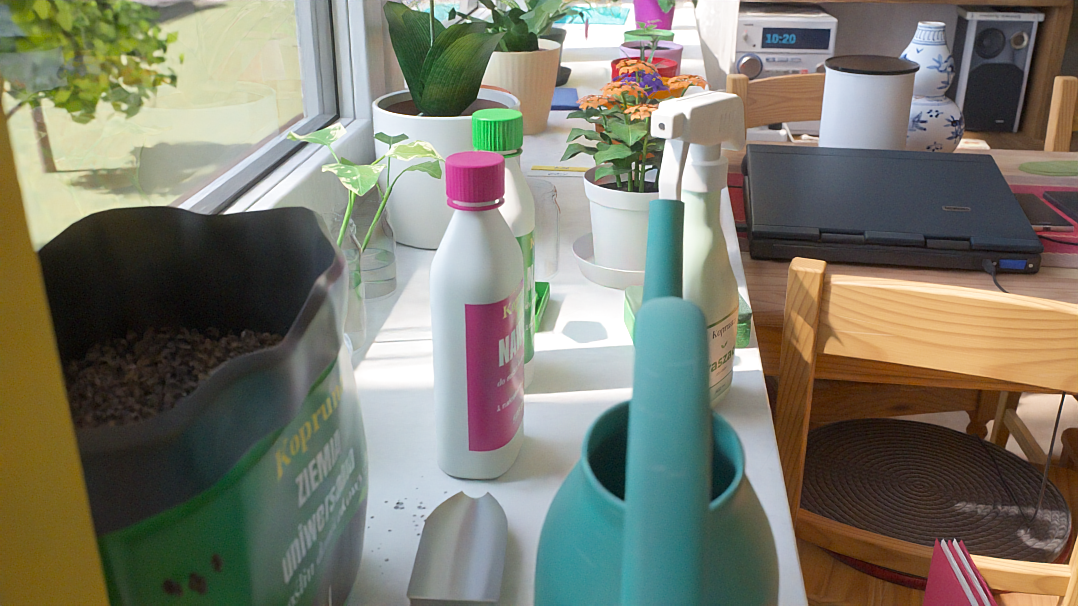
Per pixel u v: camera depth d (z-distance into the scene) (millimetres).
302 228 521
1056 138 1788
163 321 546
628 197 905
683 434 323
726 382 737
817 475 1290
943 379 1158
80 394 484
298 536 434
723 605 370
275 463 404
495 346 611
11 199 264
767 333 1166
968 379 1156
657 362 340
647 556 311
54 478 290
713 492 481
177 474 343
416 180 1003
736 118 677
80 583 307
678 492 315
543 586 402
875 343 948
